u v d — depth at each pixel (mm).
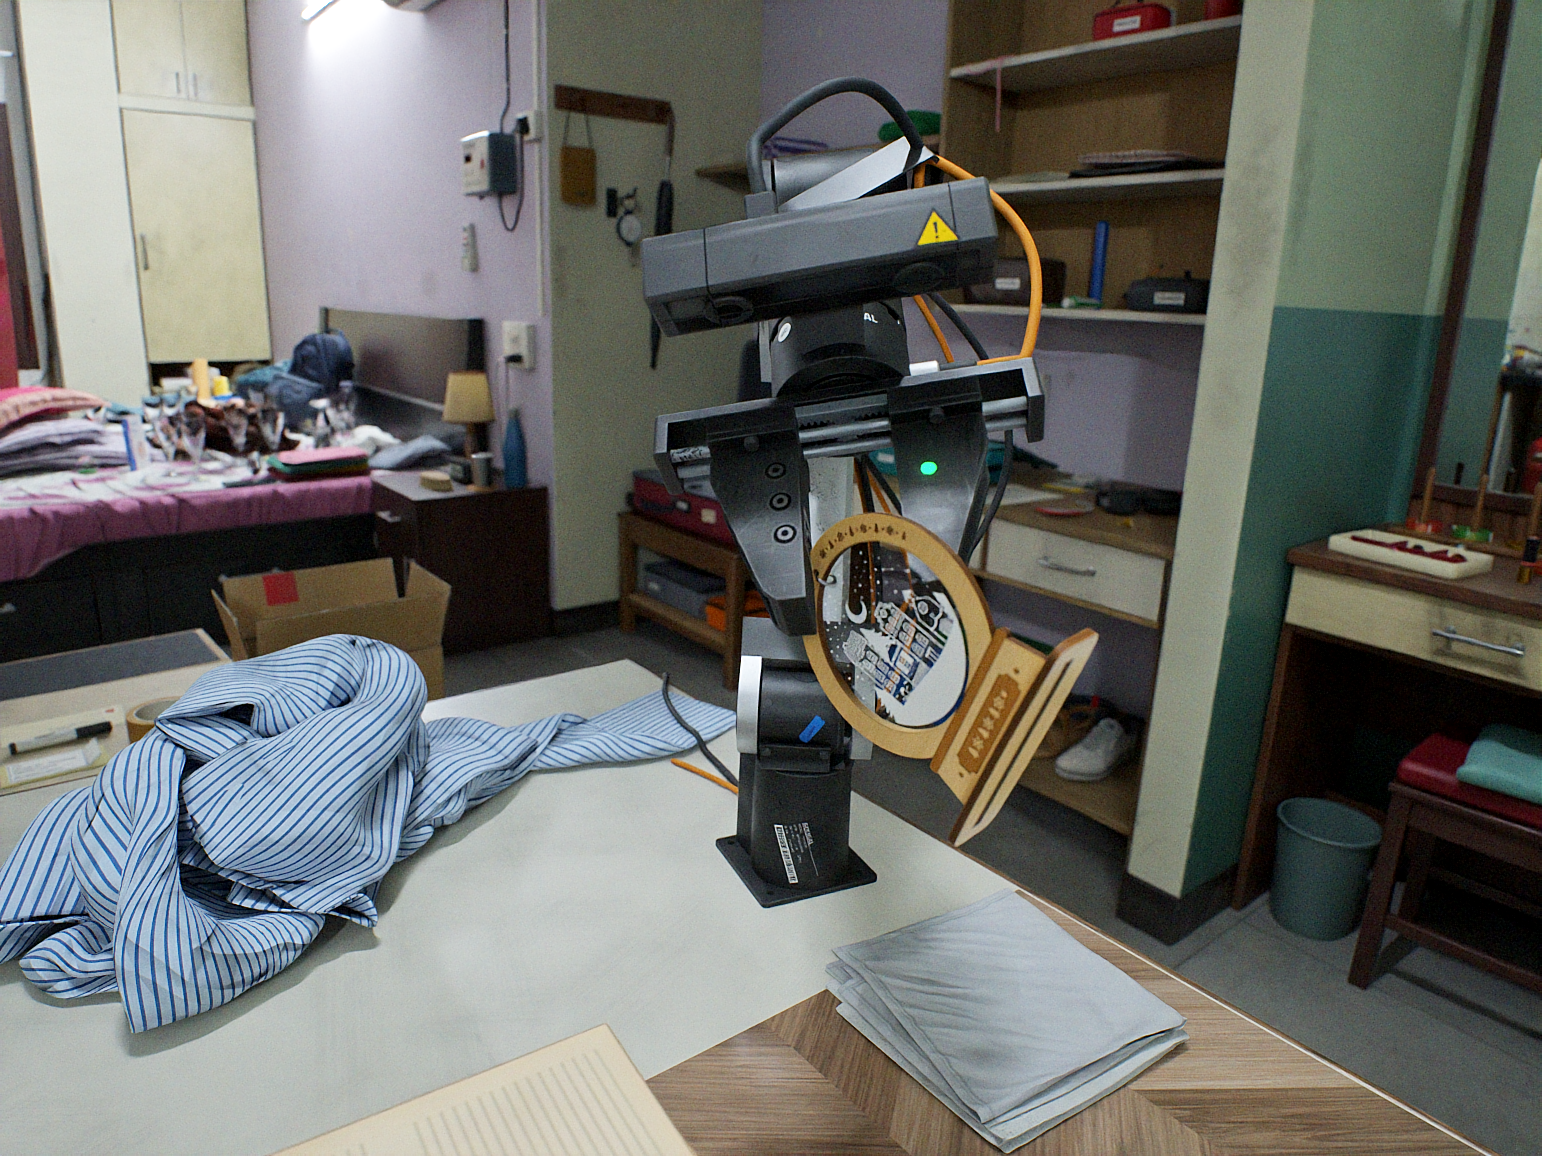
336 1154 291
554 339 3117
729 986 591
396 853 660
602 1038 342
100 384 5625
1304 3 1418
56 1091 488
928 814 2280
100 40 5244
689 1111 495
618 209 3148
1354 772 2121
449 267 3686
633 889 685
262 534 3176
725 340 3510
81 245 5415
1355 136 1570
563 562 3317
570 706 985
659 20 3082
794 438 376
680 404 3457
